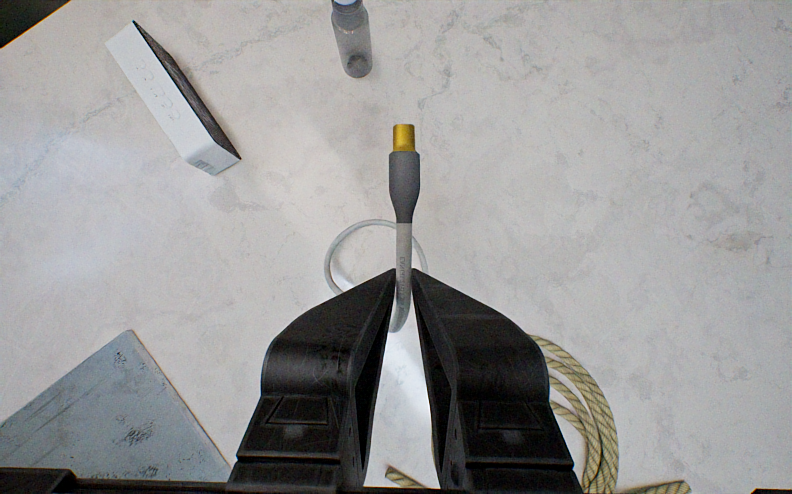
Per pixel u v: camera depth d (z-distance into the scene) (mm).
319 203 360
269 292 354
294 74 368
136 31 310
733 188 365
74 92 364
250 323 352
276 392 70
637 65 372
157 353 349
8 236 354
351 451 73
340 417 66
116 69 366
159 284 353
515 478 57
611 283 358
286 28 371
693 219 363
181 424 336
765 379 354
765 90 372
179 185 359
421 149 364
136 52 310
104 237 355
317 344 73
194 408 346
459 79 369
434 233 359
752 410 352
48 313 350
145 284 353
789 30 376
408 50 371
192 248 355
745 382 353
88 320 350
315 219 359
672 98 370
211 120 354
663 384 352
